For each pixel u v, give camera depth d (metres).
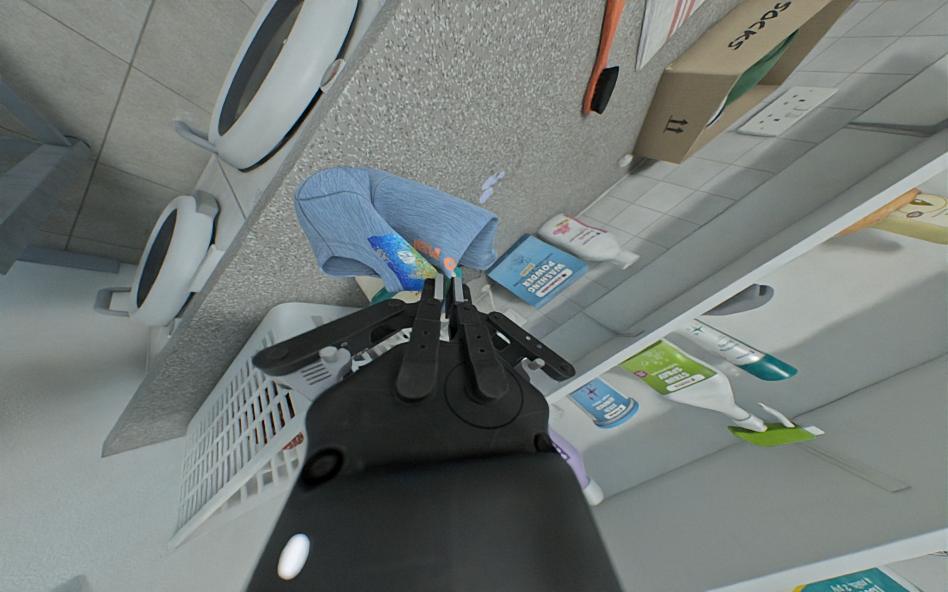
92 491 0.360
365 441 0.053
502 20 0.209
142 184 0.624
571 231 0.553
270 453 0.212
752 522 0.314
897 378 0.367
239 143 0.350
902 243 0.396
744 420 0.351
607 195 0.638
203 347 0.318
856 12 0.471
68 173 0.414
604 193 0.640
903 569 0.342
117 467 0.394
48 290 0.552
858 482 0.285
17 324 0.470
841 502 0.278
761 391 0.441
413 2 0.171
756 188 0.499
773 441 0.338
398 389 0.059
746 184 0.502
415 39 0.188
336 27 0.287
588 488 0.455
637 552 0.372
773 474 0.352
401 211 0.156
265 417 0.251
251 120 0.320
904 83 0.422
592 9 0.243
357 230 0.142
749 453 0.406
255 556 0.400
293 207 0.238
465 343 0.087
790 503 0.308
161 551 0.352
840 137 0.454
